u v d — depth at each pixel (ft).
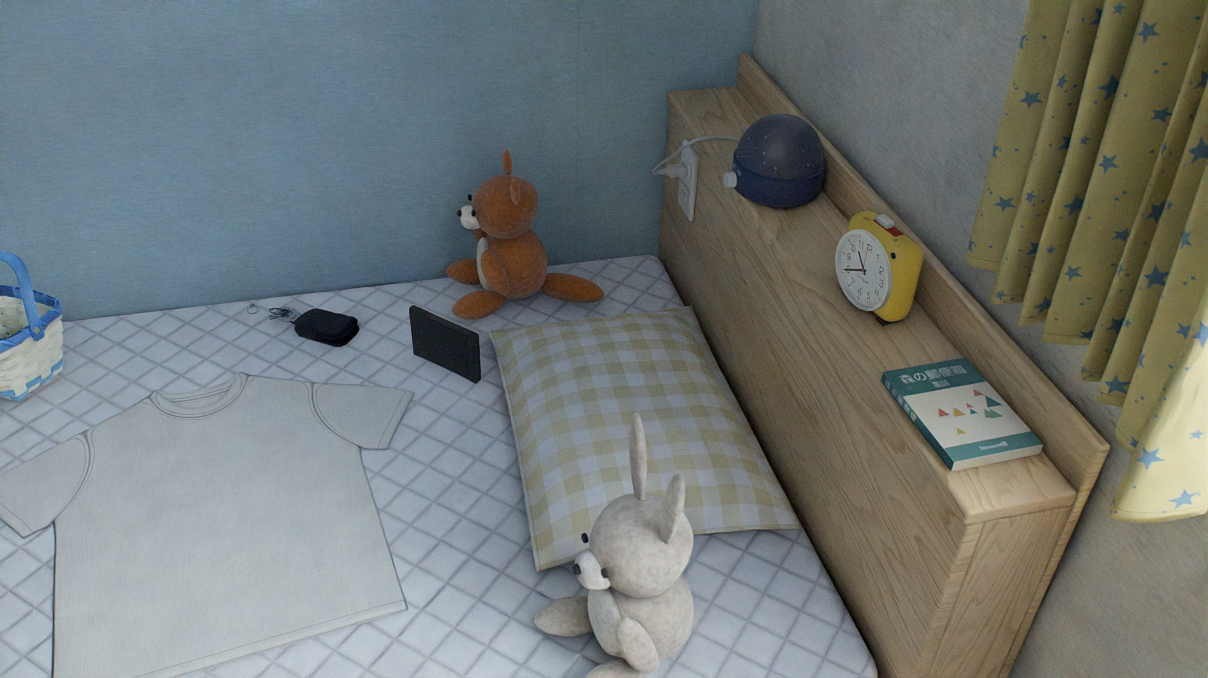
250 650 3.899
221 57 5.103
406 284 5.909
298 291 6.010
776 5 5.408
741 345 5.157
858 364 3.872
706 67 5.788
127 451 4.743
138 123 5.198
